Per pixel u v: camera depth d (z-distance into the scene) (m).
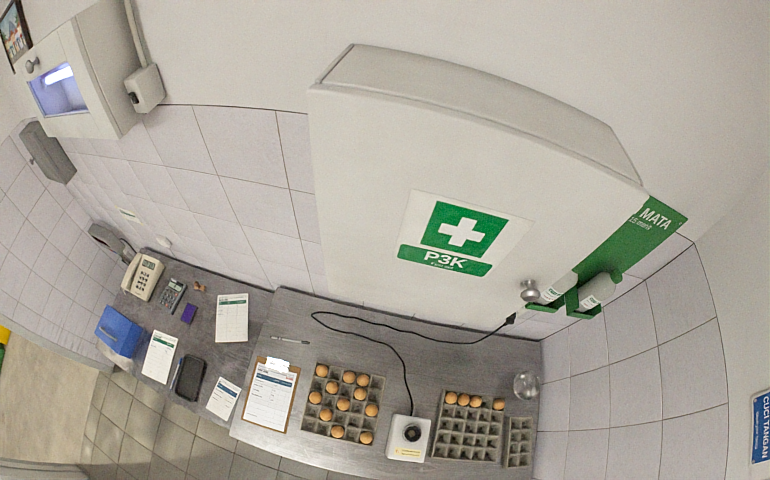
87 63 0.218
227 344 0.994
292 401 0.837
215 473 1.171
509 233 0.345
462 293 0.507
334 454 0.760
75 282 1.018
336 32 0.309
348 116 0.254
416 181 0.308
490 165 0.267
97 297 1.219
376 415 0.834
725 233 0.319
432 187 0.310
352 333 0.995
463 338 1.035
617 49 0.225
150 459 1.082
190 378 0.884
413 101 0.240
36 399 0.867
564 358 0.882
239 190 0.630
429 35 0.295
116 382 1.294
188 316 1.011
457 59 0.314
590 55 0.249
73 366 1.210
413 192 0.322
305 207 0.637
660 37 0.178
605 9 0.191
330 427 0.790
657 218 0.407
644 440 0.391
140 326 0.944
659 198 0.379
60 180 0.633
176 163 0.581
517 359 1.004
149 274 1.037
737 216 0.282
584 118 0.298
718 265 0.333
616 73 0.251
